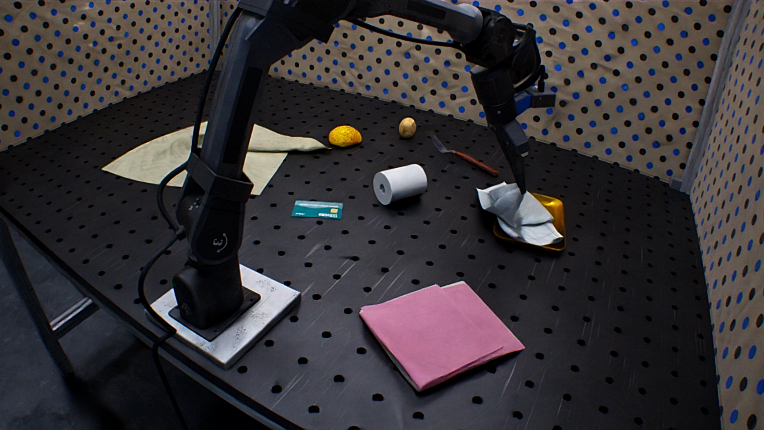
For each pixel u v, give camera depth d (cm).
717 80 86.4
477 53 65.0
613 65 101.1
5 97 92.5
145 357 144.4
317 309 61.2
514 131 68.0
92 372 134.1
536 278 70.2
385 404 49.2
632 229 85.1
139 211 77.3
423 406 49.2
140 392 131.7
